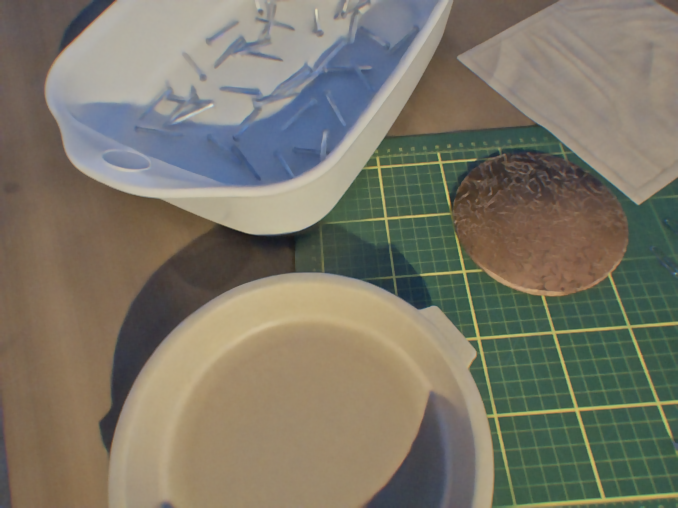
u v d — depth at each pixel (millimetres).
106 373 337
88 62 400
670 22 489
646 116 428
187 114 440
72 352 346
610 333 336
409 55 365
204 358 321
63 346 348
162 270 375
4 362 344
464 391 275
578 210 379
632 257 364
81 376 337
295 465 294
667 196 388
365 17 495
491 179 396
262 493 287
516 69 465
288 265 373
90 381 335
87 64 399
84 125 353
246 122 425
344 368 321
